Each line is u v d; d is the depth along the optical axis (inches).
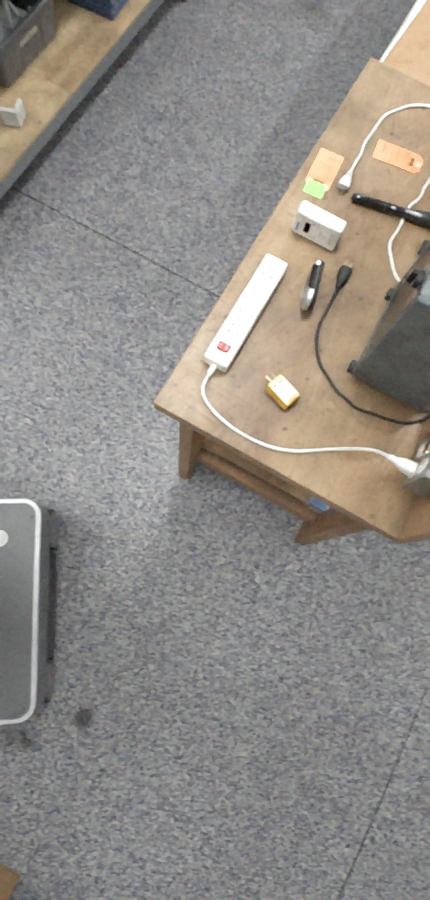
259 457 41.29
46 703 64.04
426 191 48.51
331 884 63.91
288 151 89.60
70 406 76.16
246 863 63.85
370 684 69.91
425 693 70.36
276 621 71.03
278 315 44.34
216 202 86.11
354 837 65.35
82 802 64.23
